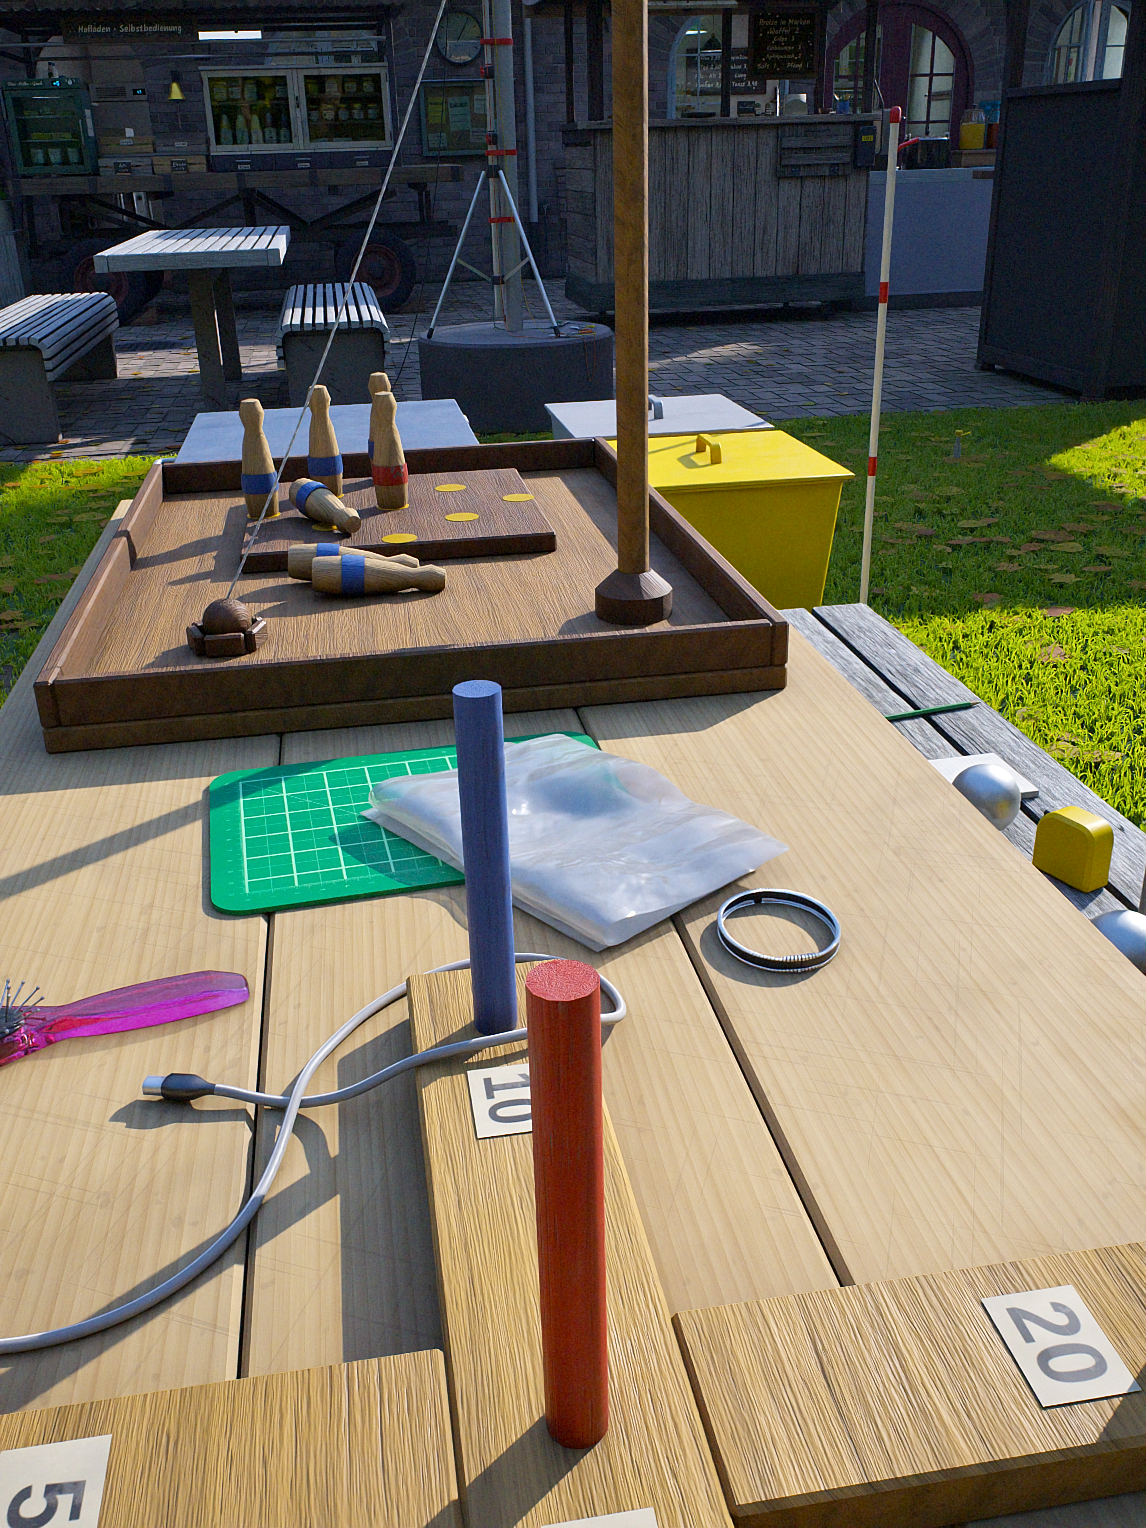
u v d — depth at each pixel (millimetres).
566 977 322
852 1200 490
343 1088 557
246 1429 383
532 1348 406
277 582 1160
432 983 586
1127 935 1081
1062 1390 387
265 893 700
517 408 5680
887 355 7606
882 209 9313
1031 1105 535
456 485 1396
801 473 2148
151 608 1102
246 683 882
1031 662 3072
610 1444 375
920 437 5428
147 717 881
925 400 6275
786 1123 529
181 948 659
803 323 9061
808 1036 581
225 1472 371
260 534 1238
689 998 609
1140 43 5448
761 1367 398
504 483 1400
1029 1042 572
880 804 781
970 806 775
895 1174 502
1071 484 4602
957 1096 541
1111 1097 538
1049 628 3287
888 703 1746
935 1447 372
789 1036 581
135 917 688
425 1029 556
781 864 719
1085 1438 373
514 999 549
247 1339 442
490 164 5646
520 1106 508
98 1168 517
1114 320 5913
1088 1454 370
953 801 782
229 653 989
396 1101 548
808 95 12535
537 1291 426
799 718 901
